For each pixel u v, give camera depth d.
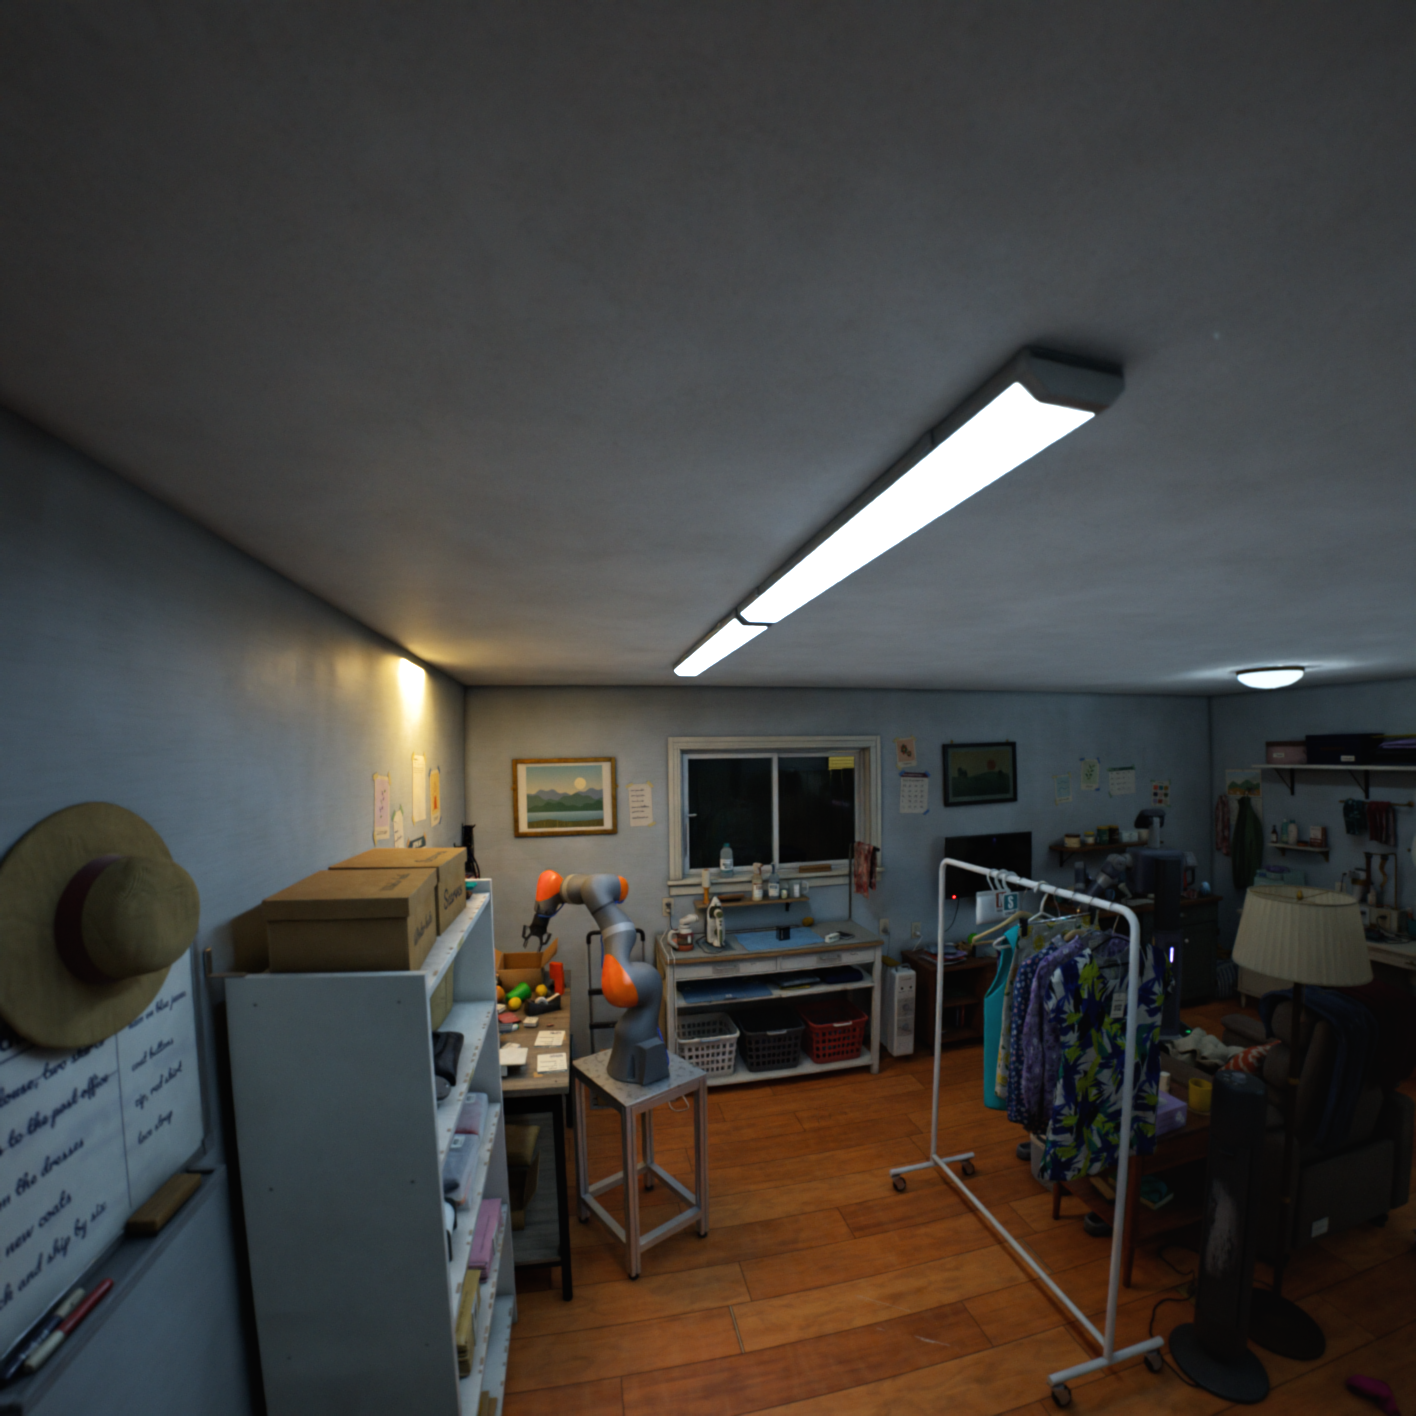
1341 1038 1.839
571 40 0.303
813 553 1.200
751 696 3.995
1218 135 0.344
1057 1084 1.639
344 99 0.326
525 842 3.698
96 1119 0.708
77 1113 0.678
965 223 0.432
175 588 0.928
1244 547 1.157
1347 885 3.740
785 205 0.422
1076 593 1.578
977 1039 3.971
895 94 0.334
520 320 0.547
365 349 0.572
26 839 0.635
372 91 0.323
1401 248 0.415
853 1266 2.124
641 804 3.839
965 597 1.653
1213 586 1.461
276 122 0.336
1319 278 0.455
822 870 4.044
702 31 0.300
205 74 0.302
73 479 0.703
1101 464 0.833
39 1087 0.627
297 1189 1.001
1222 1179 1.604
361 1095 1.031
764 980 3.728
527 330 0.562
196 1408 0.835
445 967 1.245
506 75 0.320
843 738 4.091
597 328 0.565
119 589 0.798
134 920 0.687
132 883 0.702
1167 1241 2.102
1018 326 0.551
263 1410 1.015
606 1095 2.198
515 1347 1.789
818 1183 2.619
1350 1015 1.893
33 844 0.642
